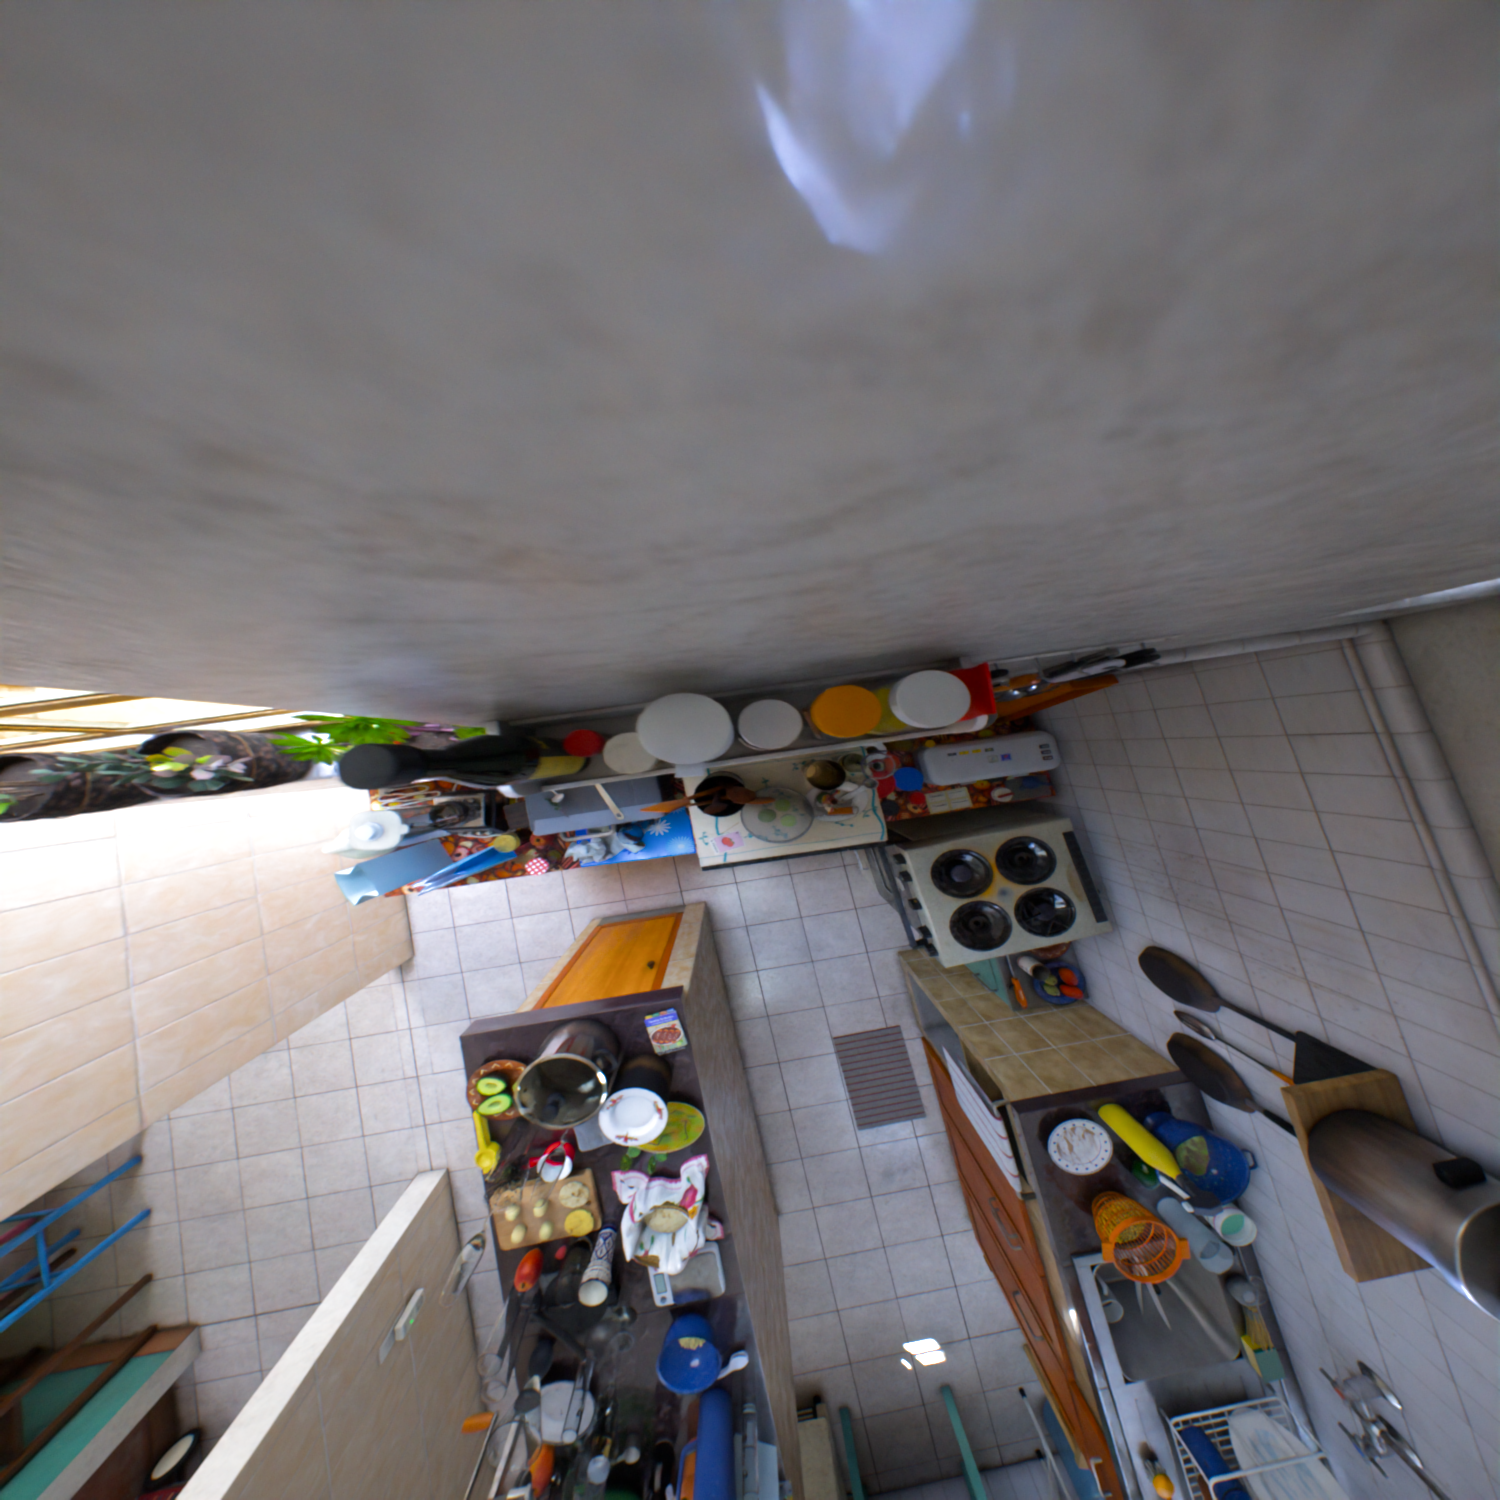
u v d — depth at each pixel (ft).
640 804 3.290
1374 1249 2.302
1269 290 0.199
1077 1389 3.897
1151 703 3.284
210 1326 5.692
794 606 0.565
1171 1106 3.644
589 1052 3.295
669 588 0.446
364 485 0.240
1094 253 0.171
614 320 0.171
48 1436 4.771
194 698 0.591
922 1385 5.851
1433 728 2.011
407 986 6.235
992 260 0.168
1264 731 2.632
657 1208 3.282
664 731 0.840
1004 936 3.851
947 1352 5.904
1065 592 0.694
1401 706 2.043
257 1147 5.945
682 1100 3.600
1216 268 0.185
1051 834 3.959
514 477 0.251
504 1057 3.598
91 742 2.286
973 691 1.082
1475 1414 2.433
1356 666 2.177
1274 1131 3.149
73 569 0.277
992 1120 3.915
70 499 0.220
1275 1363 3.346
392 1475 4.476
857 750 3.074
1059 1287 3.811
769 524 0.346
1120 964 4.213
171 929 3.832
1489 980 2.007
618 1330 3.398
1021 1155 3.928
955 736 4.488
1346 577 0.902
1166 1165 3.119
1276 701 2.539
